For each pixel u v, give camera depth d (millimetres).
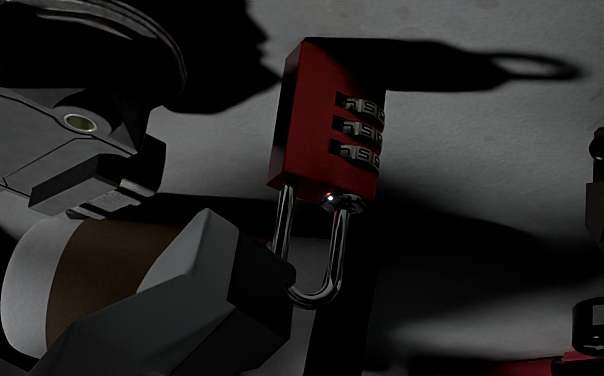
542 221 228
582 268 257
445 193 218
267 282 103
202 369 102
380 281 292
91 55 147
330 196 157
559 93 169
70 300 233
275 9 154
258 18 158
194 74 179
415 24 154
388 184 218
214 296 94
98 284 232
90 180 161
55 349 74
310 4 152
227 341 99
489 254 255
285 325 100
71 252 237
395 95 177
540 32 152
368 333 358
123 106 152
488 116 180
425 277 282
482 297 294
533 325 318
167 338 83
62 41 147
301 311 222
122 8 142
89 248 238
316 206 237
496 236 241
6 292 239
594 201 169
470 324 327
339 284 154
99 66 147
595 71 161
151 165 170
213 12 158
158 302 86
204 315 90
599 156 172
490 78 167
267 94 183
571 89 167
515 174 204
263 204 240
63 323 234
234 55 170
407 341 363
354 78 163
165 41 148
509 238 241
